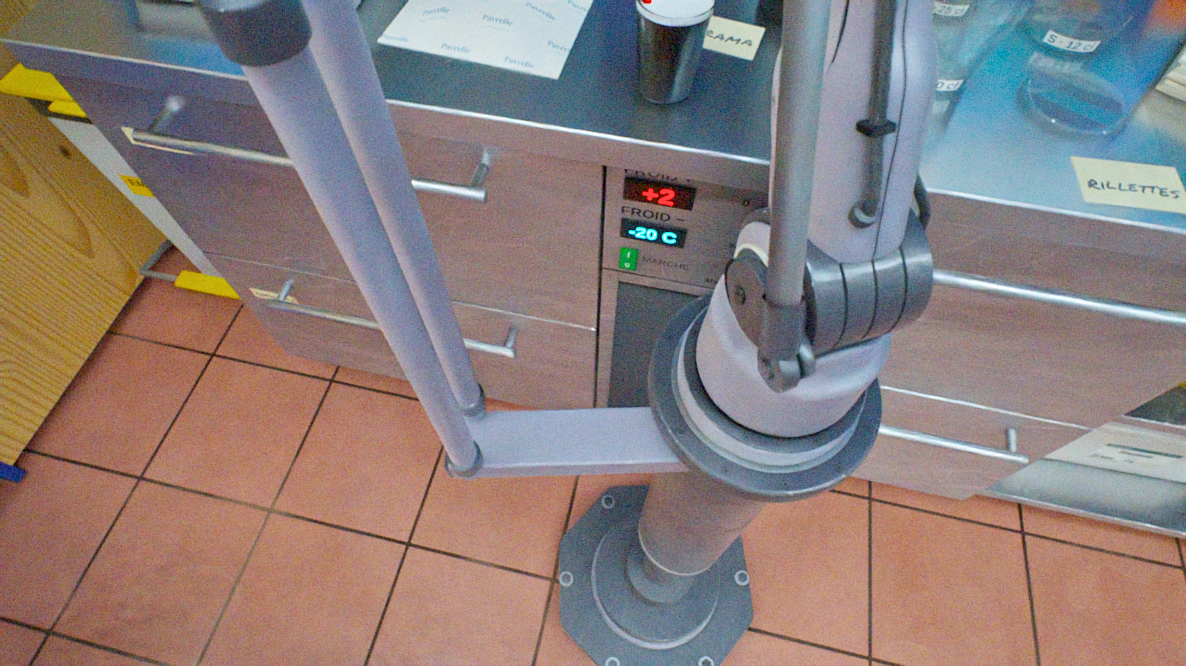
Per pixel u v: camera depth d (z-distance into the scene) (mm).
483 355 1127
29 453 1384
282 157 707
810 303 313
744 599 1189
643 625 1108
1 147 1187
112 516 1315
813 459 441
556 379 1142
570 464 464
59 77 745
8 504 1328
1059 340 737
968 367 824
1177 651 1188
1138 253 579
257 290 1110
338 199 204
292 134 180
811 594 1238
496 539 1290
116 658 1184
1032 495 1169
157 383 1468
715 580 1145
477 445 439
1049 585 1246
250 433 1406
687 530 658
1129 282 638
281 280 1058
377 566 1265
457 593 1239
